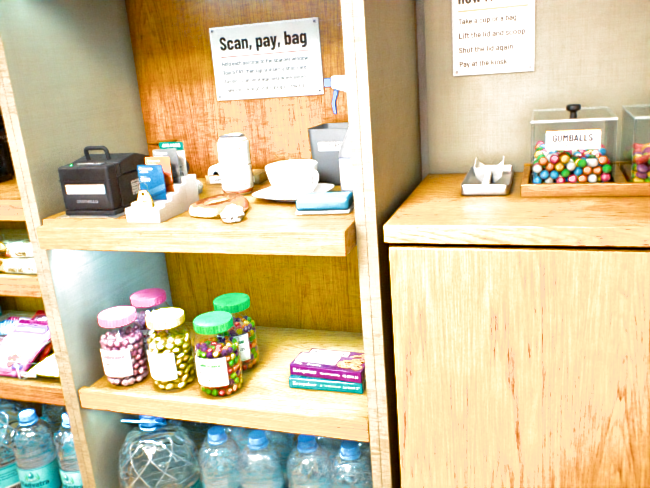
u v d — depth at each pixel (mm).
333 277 1532
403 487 1145
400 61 1183
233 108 1485
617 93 1227
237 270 1611
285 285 1580
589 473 1025
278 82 1428
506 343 1005
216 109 1499
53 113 1280
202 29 1452
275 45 1406
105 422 1450
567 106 1073
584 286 941
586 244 922
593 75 1231
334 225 1031
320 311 1571
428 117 1352
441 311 1023
